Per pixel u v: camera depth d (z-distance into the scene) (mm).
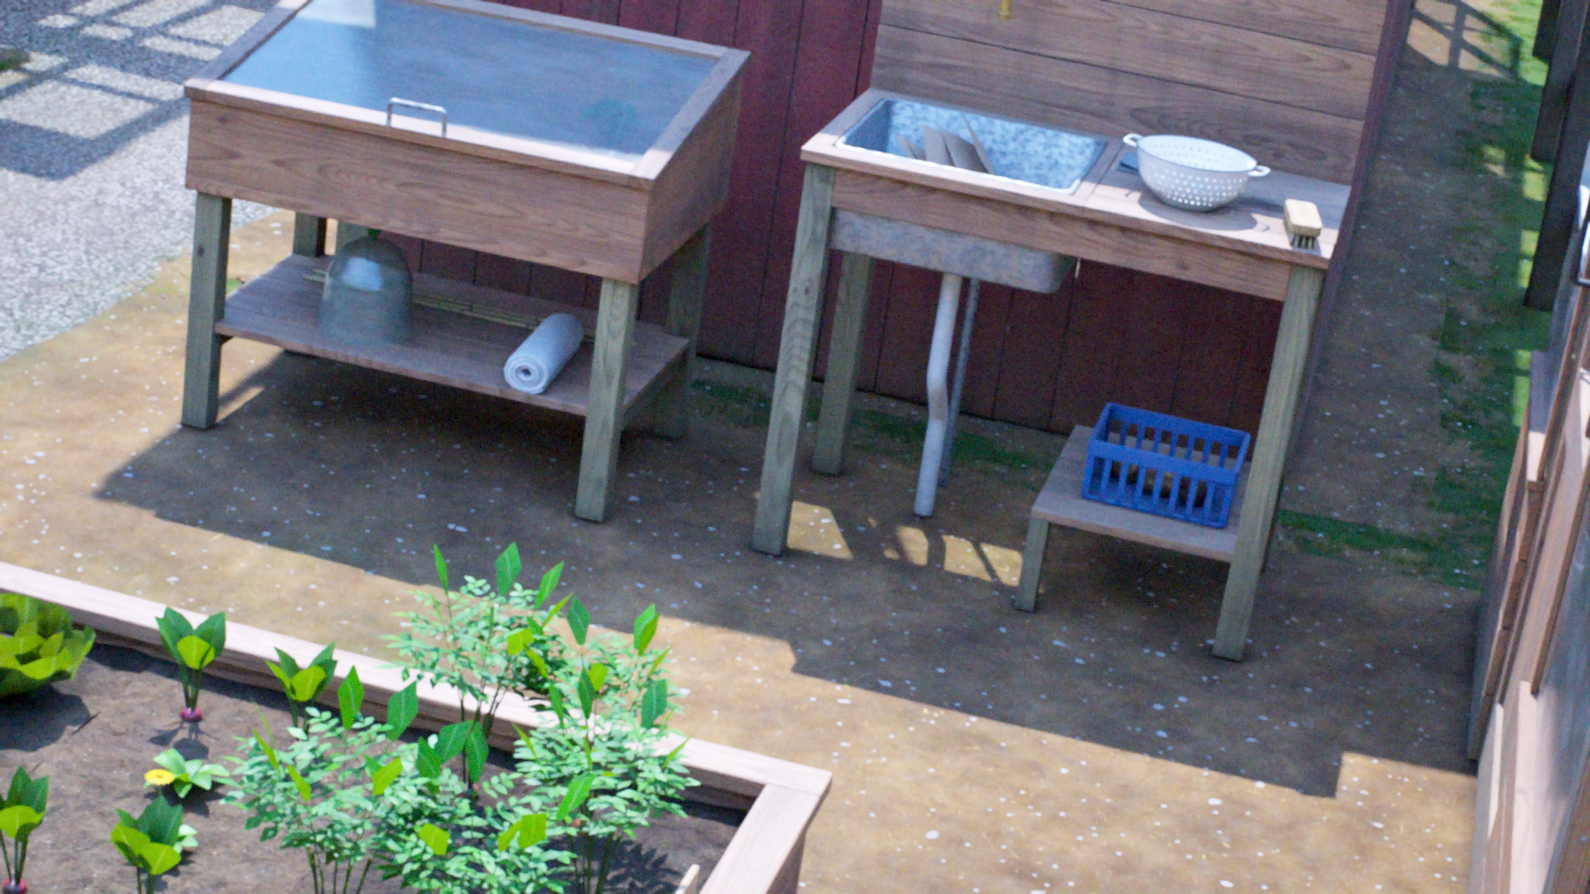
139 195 7457
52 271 6808
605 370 5732
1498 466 6966
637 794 2928
